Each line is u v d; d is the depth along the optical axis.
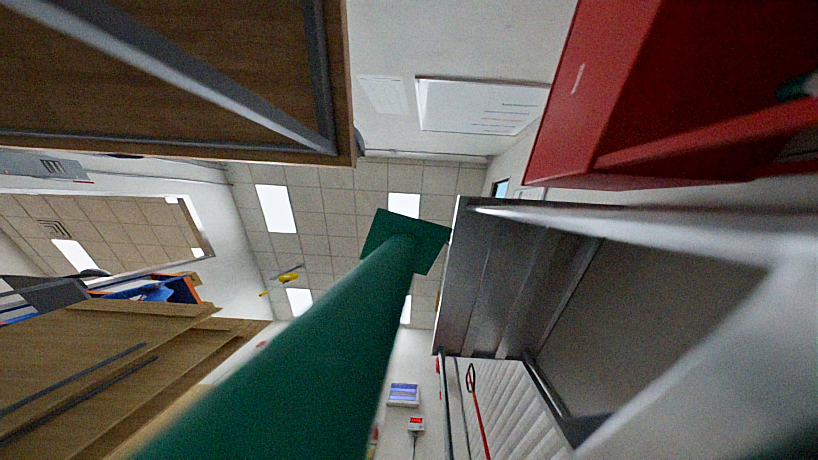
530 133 1.425
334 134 0.593
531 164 0.612
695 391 0.090
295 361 0.116
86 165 1.585
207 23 0.498
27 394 0.427
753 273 0.402
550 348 0.977
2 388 0.435
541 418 0.915
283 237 3.071
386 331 0.177
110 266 3.438
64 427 0.425
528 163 0.628
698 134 0.234
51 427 0.423
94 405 0.467
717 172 0.384
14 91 0.577
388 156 2.430
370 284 0.231
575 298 0.855
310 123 0.592
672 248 0.113
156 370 0.559
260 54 0.522
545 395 0.908
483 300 0.903
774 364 0.071
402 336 3.668
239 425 0.083
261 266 3.341
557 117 0.504
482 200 0.714
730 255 0.089
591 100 0.395
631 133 0.359
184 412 0.094
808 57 0.306
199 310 0.709
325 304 0.183
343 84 0.546
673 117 0.346
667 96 0.333
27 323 0.618
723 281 0.441
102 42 0.187
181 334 0.690
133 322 0.649
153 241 3.176
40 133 0.584
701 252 0.099
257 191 2.738
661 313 0.547
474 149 1.909
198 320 0.675
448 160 2.448
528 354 1.069
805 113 0.167
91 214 2.988
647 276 0.590
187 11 0.489
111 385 0.513
